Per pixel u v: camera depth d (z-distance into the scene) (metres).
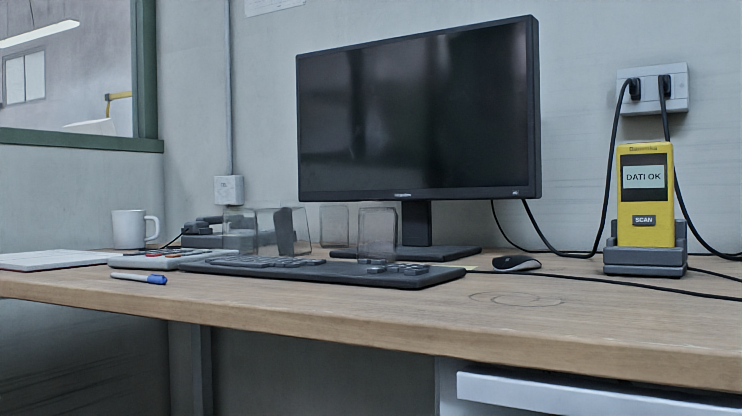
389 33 1.411
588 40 1.180
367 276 0.763
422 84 1.116
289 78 1.567
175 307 0.710
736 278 0.738
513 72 1.027
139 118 1.803
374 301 0.658
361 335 0.576
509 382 0.505
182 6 1.767
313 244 1.477
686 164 1.097
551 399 0.487
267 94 1.607
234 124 1.671
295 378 1.583
